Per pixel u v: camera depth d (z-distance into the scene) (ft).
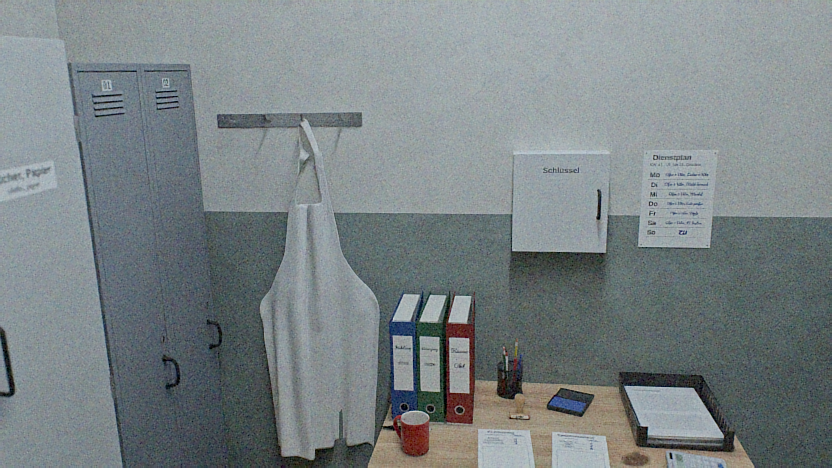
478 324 7.298
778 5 6.141
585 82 6.545
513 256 7.062
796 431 7.061
